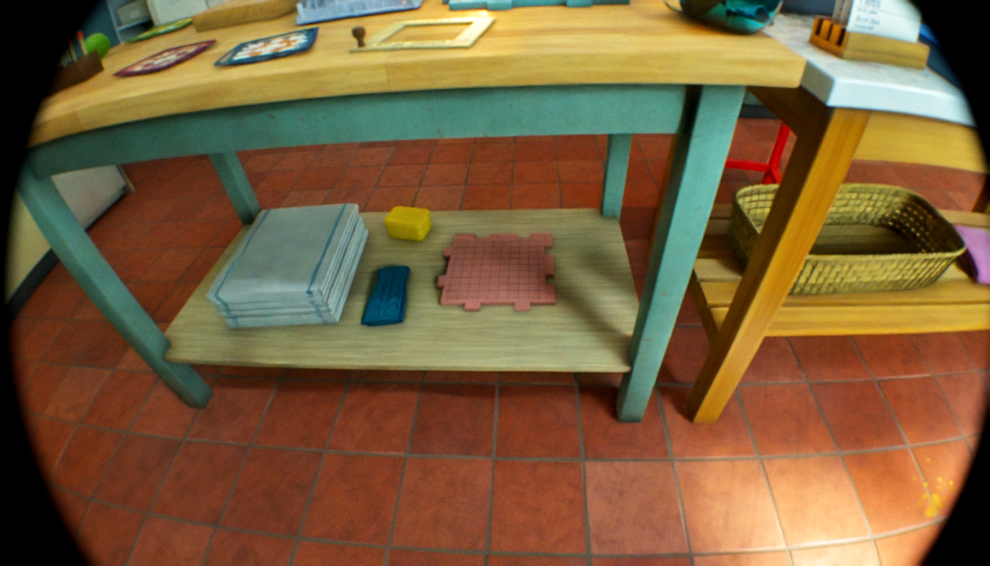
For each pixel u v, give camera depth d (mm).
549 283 1094
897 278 900
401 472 980
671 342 1212
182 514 910
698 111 518
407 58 459
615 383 1126
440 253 1207
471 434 1043
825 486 884
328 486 962
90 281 789
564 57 446
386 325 1019
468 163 2043
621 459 977
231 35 687
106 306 842
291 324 1034
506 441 1025
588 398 1097
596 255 1164
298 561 843
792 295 949
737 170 1882
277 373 1203
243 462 1009
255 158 2252
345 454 1018
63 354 1286
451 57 453
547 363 915
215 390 1167
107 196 1911
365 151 2206
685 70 446
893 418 981
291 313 1017
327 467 996
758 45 455
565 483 944
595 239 1215
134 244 1739
